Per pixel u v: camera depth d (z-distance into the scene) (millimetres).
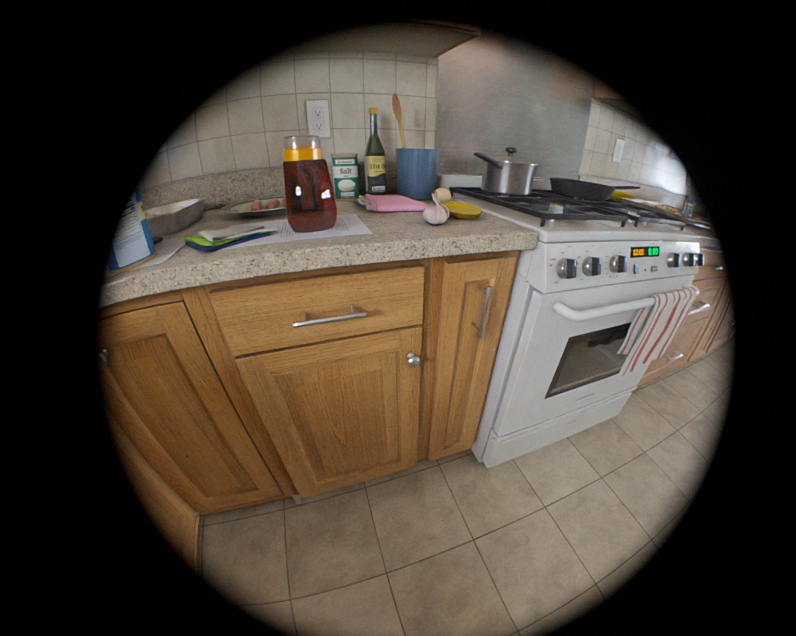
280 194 882
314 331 565
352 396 702
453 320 674
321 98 775
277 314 519
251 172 815
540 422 981
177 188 754
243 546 823
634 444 1180
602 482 1038
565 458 1137
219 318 483
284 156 461
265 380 589
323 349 596
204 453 667
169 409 565
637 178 1340
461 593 751
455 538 887
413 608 716
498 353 830
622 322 808
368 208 715
